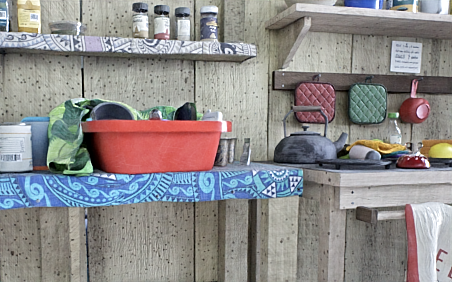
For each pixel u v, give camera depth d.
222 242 1.406
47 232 1.248
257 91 1.437
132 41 1.210
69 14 1.274
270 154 1.470
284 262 1.072
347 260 1.584
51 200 0.918
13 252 1.301
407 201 1.031
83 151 0.985
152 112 0.933
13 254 1.302
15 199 0.899
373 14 1.274
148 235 1.396
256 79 1.432
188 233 1.428
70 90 1.295
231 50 1.280
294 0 1.296
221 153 1.162
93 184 0.934
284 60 1.392
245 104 1.431
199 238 1.439
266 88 1.443
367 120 1.485
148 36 1.335
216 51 1.268
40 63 1.268
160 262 1.414
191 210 1.422
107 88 1.320
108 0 1.296
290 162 1.271
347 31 1.456
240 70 1.415
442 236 0.984
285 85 1.433
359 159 1.166
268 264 1.062
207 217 1.438
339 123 1.521
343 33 1.492
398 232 1.625
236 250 1.394
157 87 1.356
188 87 1.380
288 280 1.079
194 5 1.369
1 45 1.130
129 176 0.953
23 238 1.304
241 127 1.436
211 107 1.404
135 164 0.946
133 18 1.248
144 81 1.345
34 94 1.273
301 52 1.461
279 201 1.052
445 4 1.407
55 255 1.260
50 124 1.058
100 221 1.354
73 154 0.949
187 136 0.967
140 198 0.963
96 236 1.356
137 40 1.213
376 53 1.530
